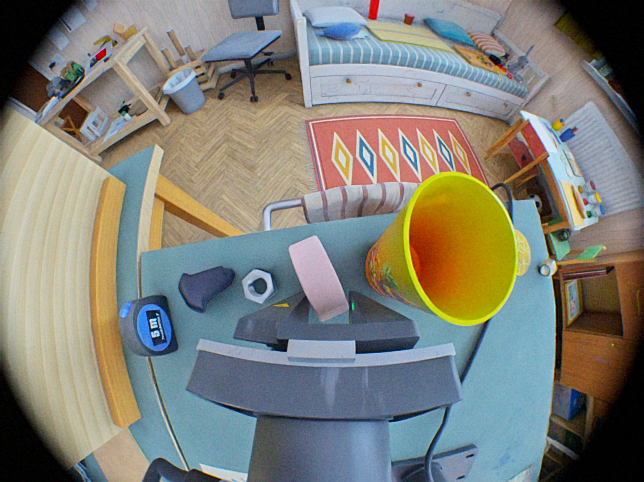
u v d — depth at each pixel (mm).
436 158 1073
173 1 559
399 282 100
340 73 923
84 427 82
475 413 154
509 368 164
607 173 410
